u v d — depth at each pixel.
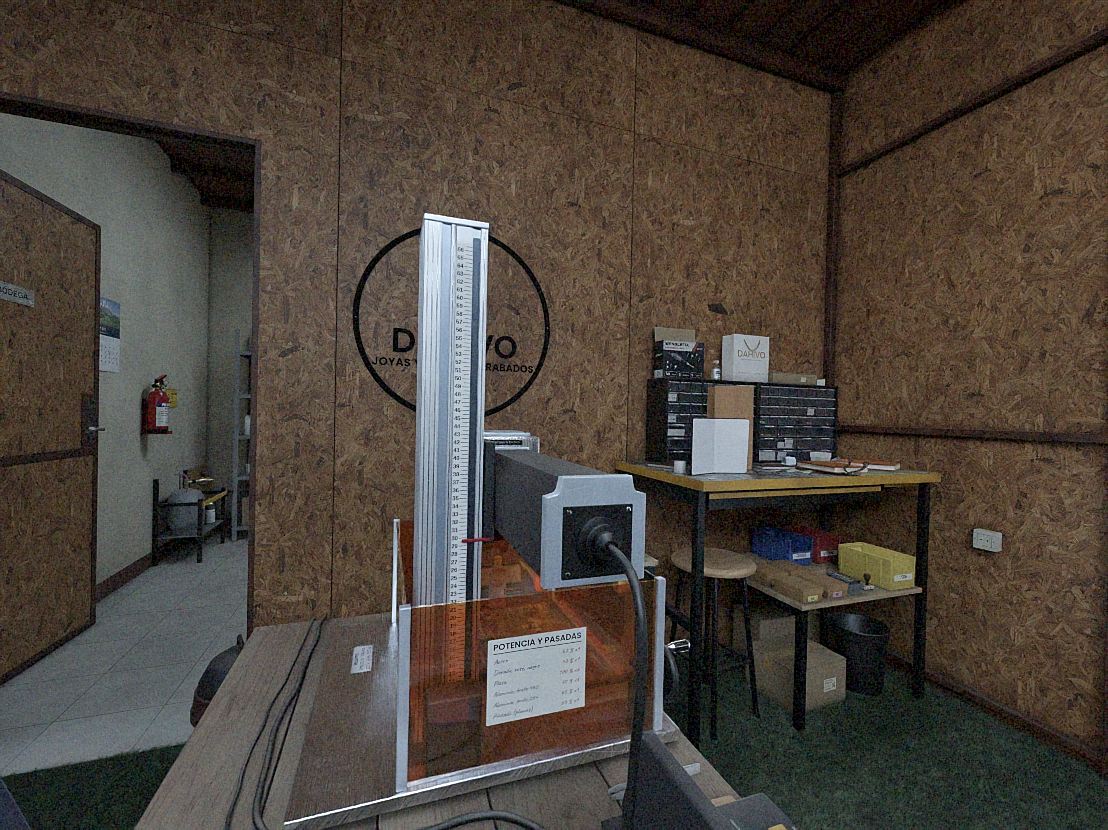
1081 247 1.620
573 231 2.032
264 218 1.645
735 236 2.319
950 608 1.971
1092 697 1.575
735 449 1.751
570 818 0.512
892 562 1.882
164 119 1.546
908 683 2.048
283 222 1.665
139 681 1.943
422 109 1.816
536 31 1.963
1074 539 1.622
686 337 2.178
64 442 2.200
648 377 2.168
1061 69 1.677
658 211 2.171
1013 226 1.797
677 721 1.764
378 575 1.789
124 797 1.368
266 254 1.649
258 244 1.640
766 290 2.388
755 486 1.592
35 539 2.046
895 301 2.208
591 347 2.069
